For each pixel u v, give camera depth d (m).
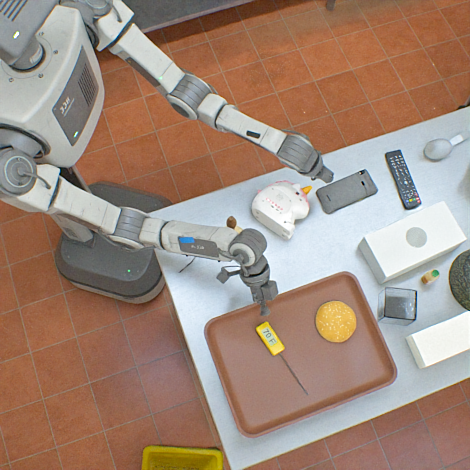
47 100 1.102
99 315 2.345
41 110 1.102
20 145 1.107
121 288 2.155
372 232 1.427
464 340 1.350
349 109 2.660
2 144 1.105
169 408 2.219
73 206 1.218
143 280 2.146
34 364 2.279
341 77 2.720
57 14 1.162
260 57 2.761
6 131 1.109
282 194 1.459
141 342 2.307
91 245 2.163
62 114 1.177
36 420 2.205
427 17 2.842
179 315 1.437
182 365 2.275
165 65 1.351
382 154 1.582
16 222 2.486
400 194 1.541
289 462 2.147
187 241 1.275
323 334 1.365
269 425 1.305
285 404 1.328
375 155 1.581
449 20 2.836
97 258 2.153
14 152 1.102
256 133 1.324
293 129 2.626
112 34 1.271
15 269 2.414
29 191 1.137
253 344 1.376
